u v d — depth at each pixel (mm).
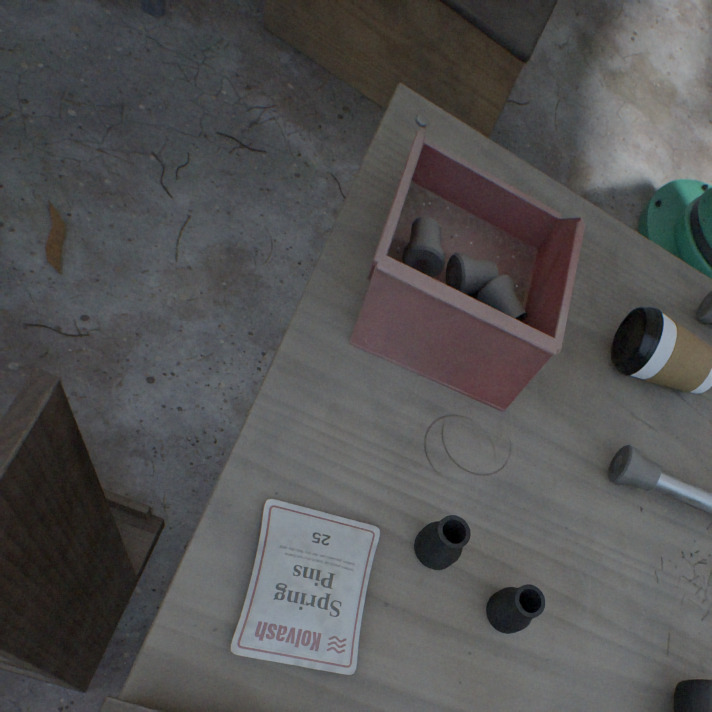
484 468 556
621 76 2076
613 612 573
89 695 1090
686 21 2300
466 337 496
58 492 625
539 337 484
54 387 530
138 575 1140
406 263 553
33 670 810
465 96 1559
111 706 361
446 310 473
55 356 1198
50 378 529
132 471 1202
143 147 1367
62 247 1251
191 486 1238
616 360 625
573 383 619
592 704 542
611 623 569
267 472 479
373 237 568
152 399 1249
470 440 557
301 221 1476
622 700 554
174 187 1373
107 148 1335
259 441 483
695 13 2335
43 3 1356
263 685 442
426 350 520
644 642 578
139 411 1234
